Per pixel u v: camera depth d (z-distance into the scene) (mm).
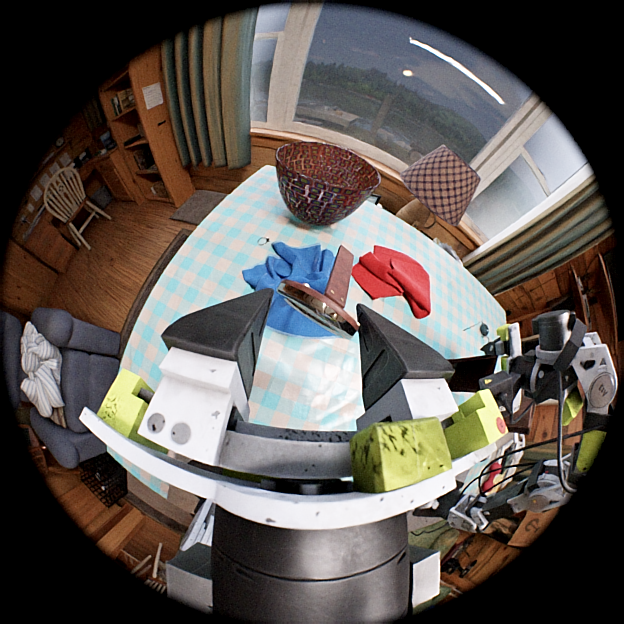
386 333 68
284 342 269
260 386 243
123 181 654
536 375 95
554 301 536
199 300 257
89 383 375
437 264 411
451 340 348
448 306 375
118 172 537
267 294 85
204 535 51
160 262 934
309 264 313
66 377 237
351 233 363
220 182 1080
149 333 220
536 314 818
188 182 1020
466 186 341
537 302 752
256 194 346
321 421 246
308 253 315
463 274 441
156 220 1012
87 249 742
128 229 926
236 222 313
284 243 297
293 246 318
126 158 481
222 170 958
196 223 1033
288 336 273
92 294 707
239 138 612
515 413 191
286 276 283
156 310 233
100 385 442
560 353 57
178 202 1054
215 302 262
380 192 860
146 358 208
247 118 519
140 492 410
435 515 185
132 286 842
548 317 80
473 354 358
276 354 262
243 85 299
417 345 63
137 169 672
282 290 84
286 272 288
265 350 260
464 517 103
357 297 318
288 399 246
